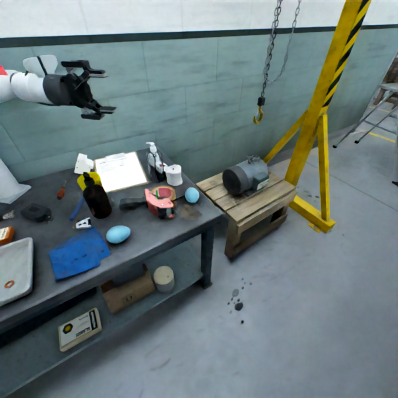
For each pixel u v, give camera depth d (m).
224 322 1.089
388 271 1.309
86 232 0.755
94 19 0.855
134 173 1.026
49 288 0.602
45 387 0.898
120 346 1.009
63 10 0.795
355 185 1.965
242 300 1.173
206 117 1.428
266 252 1.410
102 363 0.960
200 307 1.144
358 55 1.949
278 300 1.174
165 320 1.095
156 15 0.958
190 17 1.036
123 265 0.678
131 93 1.089
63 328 0.913
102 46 0.917
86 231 0.758
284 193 1.289
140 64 1.035
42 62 0.508
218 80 1.317
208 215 0.822
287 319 1.101
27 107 0.899
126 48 0.968
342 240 1.487
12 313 0.552
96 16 0.853
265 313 1.123
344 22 1.007
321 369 0.947
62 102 0.539
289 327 1.073
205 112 1.400
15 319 0.563
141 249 0.703
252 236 1.338
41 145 1.006
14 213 0.813
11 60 0.797
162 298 1.045
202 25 1.086
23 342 0.903
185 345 1.013
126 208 0.850
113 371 0.939
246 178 1.176
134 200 0.822
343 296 1.192
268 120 1.790
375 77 2.351
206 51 1.173
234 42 1.231
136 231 0.761
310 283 1.249
